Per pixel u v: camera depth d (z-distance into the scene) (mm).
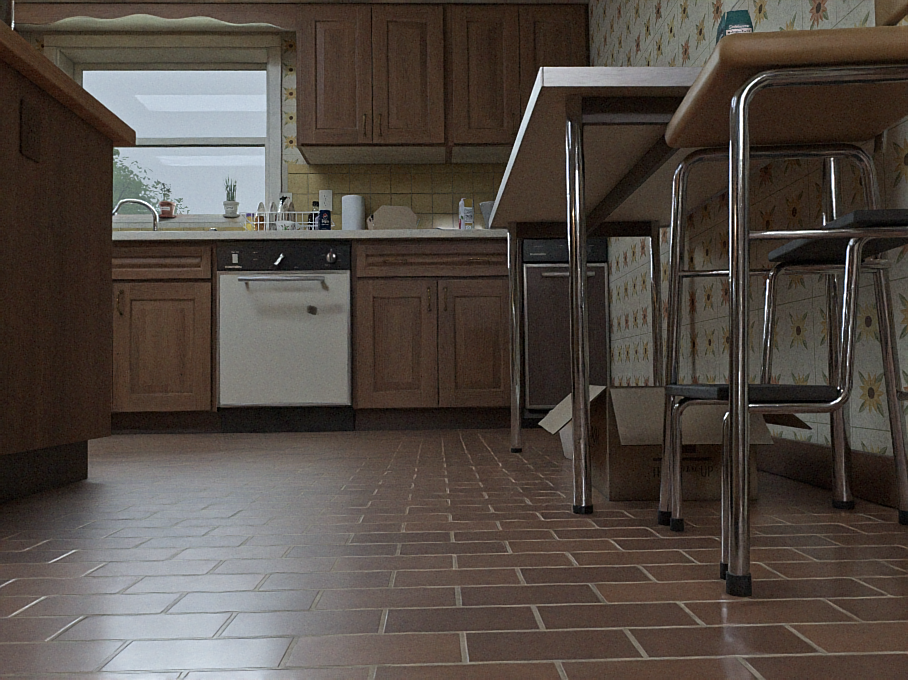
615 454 1402
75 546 1075
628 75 1256
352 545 1057
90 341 1801
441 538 1095
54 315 1632
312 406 3398
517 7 3737
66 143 1695
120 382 3322
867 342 1378
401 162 3985
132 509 1383
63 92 1615
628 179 1804
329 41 3700
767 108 994
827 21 1503
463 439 2866
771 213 1763
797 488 1527
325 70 3693
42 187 1588
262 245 3379
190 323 3350
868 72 844
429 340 3373
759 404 853
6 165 1455
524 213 2253
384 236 3354
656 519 1218
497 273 3398
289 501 1450
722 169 1800
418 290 3383
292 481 1737
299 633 692
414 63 3708
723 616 724
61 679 592
